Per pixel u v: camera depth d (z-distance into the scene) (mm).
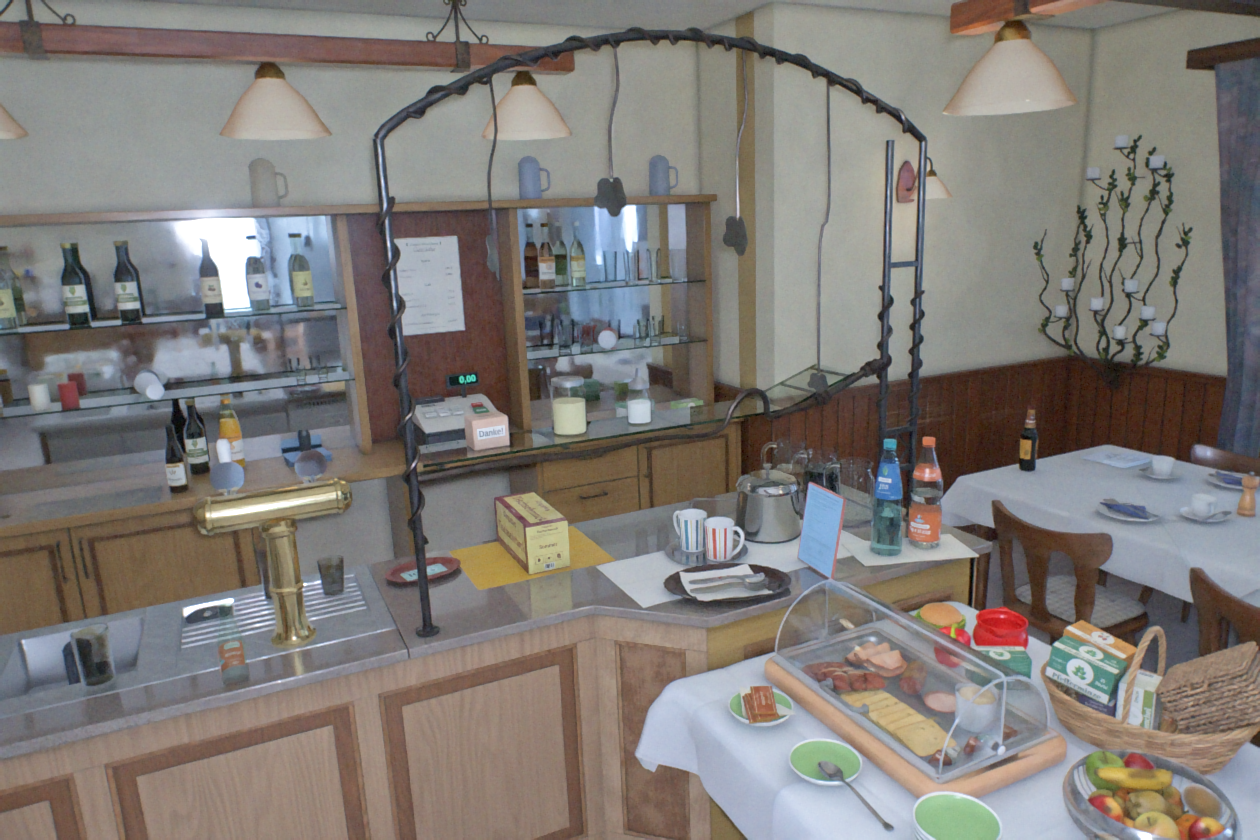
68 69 3156
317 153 3574
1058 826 1542
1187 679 1656
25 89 3112
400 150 3714
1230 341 3891
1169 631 3753
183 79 3319
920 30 3990
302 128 2467
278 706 1897
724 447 4198
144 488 3317
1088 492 3302
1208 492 3244
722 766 1860
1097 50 4467
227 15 3341
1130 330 4513
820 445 4176
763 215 3909
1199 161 4086
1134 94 4324
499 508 2545
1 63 3068
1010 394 4687
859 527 2620
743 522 2546
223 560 3292
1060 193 4586
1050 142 4484
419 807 2096
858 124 3939
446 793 2121
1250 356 3813
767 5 3675
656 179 4075
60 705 1792
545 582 2312
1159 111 4223
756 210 3953
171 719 1804
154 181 3341
